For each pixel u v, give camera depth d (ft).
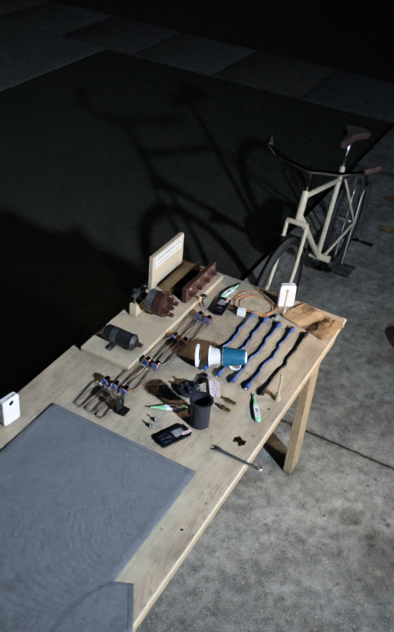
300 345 9.103
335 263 15.497
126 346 8.615
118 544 6.600
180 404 8.118
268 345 9.059
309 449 11.368
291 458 10.769
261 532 10.068
